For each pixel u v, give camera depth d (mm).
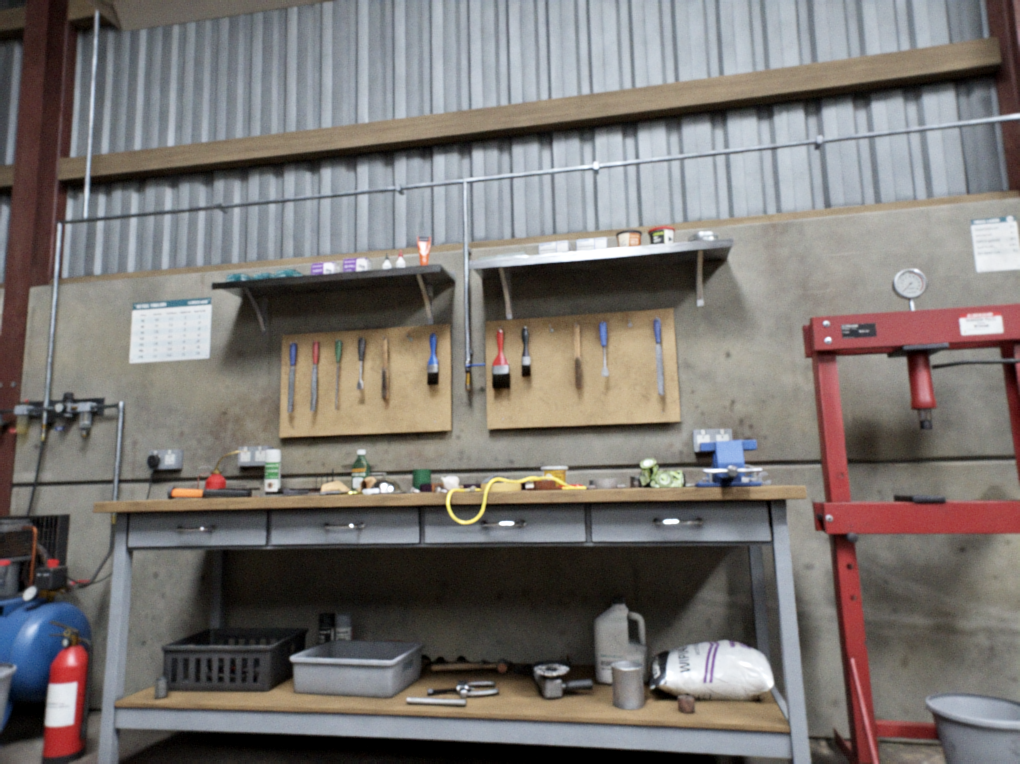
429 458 3085
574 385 2971
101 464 3398
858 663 2338
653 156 3300
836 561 2410
